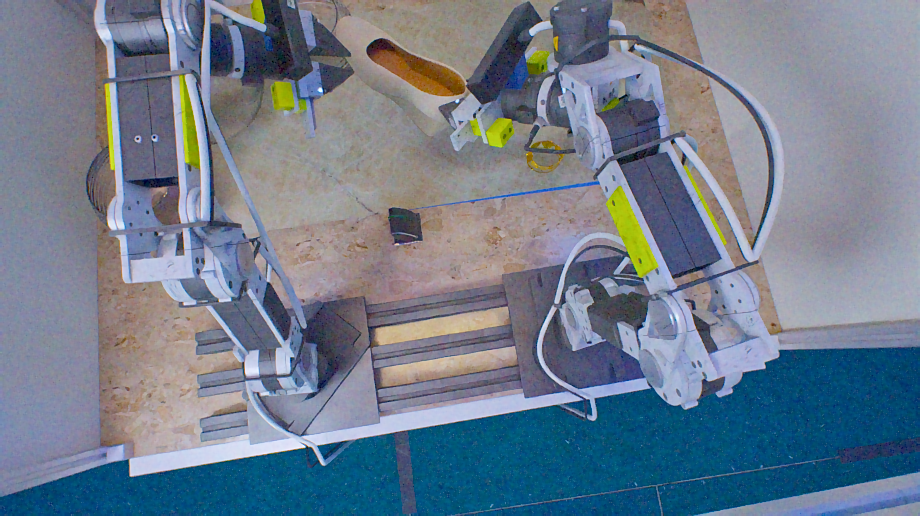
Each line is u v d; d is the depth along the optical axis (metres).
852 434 1.714
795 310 0.848
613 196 0.443
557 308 0.773
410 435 1.699
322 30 0.600
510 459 1.686
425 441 1.695
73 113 0.900
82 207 0.886
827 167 0.733
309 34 0.583
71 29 0.929
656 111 0.433
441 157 0.949
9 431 0.672
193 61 0.450
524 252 0.915
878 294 0.680
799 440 1.708
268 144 0.951
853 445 1.706
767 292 0.904
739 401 1.733
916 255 0.616
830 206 0.739
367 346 0.822
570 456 1.690
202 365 0.867
